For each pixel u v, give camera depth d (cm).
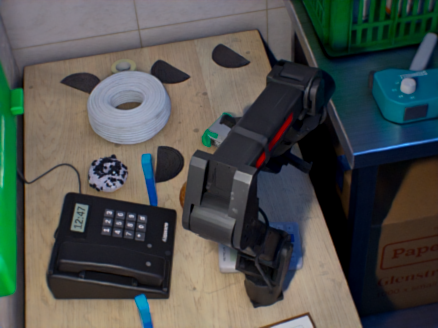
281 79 110.9
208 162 100.0
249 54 177.4
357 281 167.9
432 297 191.4
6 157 88.6
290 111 107.7
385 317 191.5
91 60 179.7
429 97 134.7
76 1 171.7
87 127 164.4
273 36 187.9
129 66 174.3
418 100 134.4
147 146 159.4
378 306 189.8
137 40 181.9
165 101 161.0
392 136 135.9
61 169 156.6
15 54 179.0
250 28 185.0
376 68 148.4
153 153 157.9
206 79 172.4
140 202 149.2
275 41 189.1
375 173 143.1
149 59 178.5
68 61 180.0
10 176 89.0
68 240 135.2
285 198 147.5
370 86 142.9
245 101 166.7
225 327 129.3
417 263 179.2
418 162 177.1
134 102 168.8
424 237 172.4
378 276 180.2
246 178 96.0
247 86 170.0
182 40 184.1
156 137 161.0
